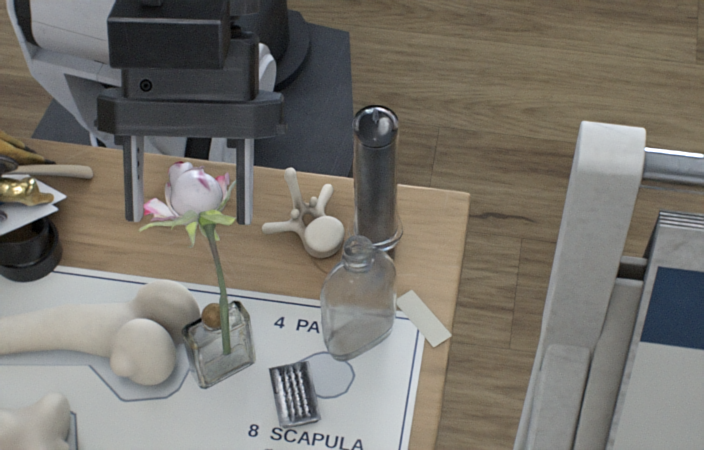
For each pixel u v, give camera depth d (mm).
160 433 1060
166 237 1162
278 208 1178
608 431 679
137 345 1033
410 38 2346
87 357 1098
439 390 1080
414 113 2255
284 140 2013
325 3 2392
